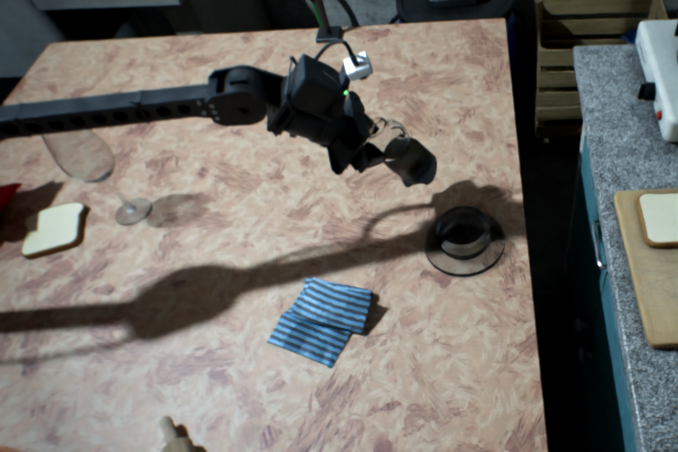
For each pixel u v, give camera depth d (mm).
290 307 944
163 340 914
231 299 958
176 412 838
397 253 1005
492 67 1335
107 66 1396
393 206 1075
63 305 963
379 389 849
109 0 1491
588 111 1037
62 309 958
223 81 793
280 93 808
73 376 880
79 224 1061
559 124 2285
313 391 851
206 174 1147
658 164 947
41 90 1344
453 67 1341
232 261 1008
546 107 2006
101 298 969
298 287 968
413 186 1105
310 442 803
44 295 977
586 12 2050
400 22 1825
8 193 1089
